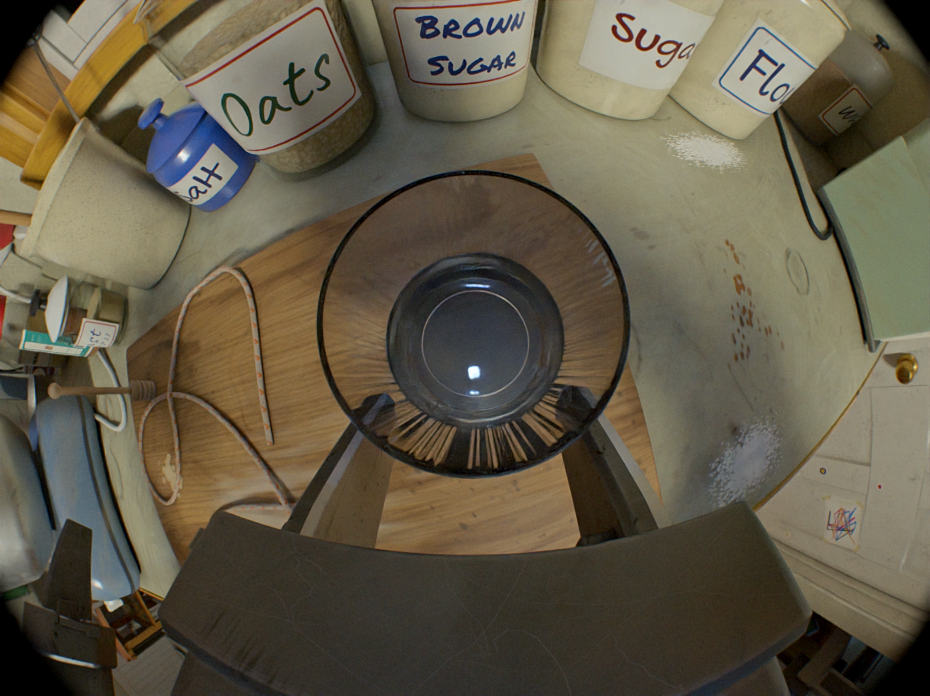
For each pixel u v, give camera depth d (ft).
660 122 0.675
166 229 0.584
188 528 0.491
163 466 0.515
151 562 0.522
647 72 0.466
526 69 0.565
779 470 0.525
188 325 0.563
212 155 0.509
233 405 0.533
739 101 0.491
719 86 0.496
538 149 0.659
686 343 0.587
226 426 0.510
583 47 0.473
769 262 0.606
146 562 0.520
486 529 0.491
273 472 0.513
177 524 0.492
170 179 0.454
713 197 0.636
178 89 0.413
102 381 0.628
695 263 0.611
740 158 0.659
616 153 0.655
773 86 0.355
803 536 1.393
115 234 0.396
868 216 0.374
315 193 0.663
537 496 0.497
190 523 0.493
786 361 0.567
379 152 0.672
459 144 0.666
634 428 0.506
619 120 0.674
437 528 0.494
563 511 0.491
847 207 0.472
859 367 0.537
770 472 0.525
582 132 0.666
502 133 0.669
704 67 0.480
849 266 0.557
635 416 0.509
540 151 0.658
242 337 0.552
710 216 0.627
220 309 0.563
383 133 0.682
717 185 0.641
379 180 0.659
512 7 0.336
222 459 0.517
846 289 0.583
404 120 0.686
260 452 0.519
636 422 0.507
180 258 0.666
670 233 0.622
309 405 0.529
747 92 0.440
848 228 0.504
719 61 0.419
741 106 0.504
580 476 0.221
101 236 0.350
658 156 0.654
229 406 0.533
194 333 0.559
